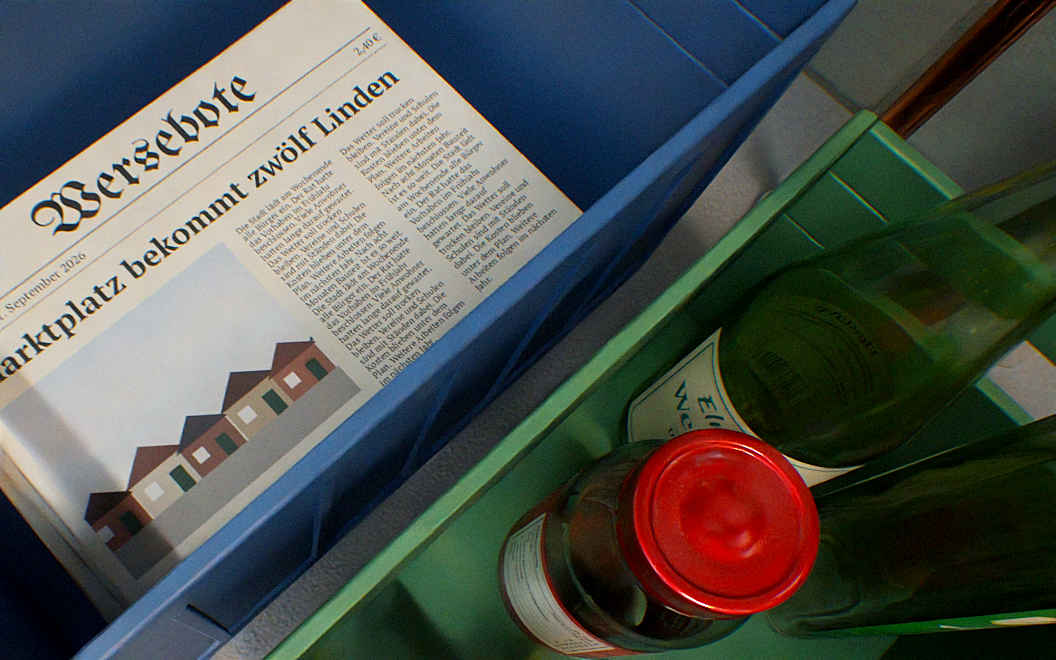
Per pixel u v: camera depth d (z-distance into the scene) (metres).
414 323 0.411
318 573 0.432
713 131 0.279
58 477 0.384
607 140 0.421
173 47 0.451
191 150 0.429
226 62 0.443
